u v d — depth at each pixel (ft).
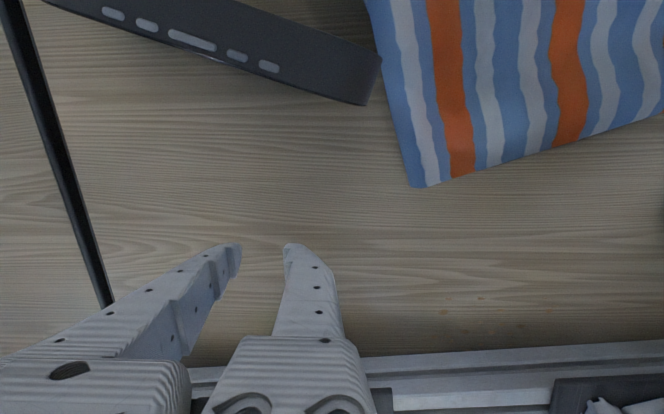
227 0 0.426
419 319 0.887
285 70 0.454
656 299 0.830
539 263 0.806
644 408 0.739
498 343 0.906
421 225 0.782
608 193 0.732
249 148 0.729
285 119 0.702
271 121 0.705
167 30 0.442
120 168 0.760
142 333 0.218
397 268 0.829
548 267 0.809
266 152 0.731
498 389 0.801
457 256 0.809
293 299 0.254
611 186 0.726
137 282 0.881
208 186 0.768
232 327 0.926
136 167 0.758
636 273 0.805
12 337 0.977
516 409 0.830
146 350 0.222
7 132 0.739
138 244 0.836
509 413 0.825
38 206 0.807
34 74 0.712
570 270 0.810
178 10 0.432
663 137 0.682
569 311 0.856
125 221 0.812
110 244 0.839
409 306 0.872
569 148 0.699
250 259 0.838
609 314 0.854
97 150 0.746
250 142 0.724
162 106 0.703
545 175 0.723
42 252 0.858
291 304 0.248
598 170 0.714
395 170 0.734
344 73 0.467
